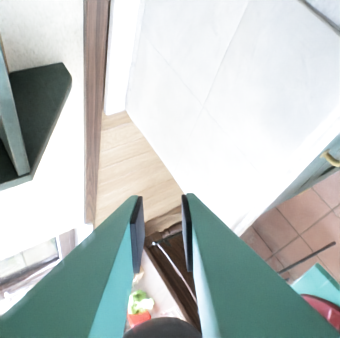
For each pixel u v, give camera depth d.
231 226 0.685
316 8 0.388
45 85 0.698
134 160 1.301
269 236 2.039
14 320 0.054
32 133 0.620
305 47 0.409
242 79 0.517
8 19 0.615
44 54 0.714
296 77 0.434
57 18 0.665
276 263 2.075
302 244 1.826
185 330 0.392
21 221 1.200
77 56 0.765
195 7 0.549
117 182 1.369
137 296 2.060
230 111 0.567
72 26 0.698
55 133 0.930
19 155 0.523
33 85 0.691
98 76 0.821
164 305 1.845
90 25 0.696
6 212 1.103
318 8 0.386
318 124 0.431
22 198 1.090
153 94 0.766
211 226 0.094
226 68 0.538
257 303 0.056
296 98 0.445
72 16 0.680
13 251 1.348
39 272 1.946
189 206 0.116
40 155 0.603
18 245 1.331
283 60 0.443
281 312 0.053
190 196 0.129
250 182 0.585
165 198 1.840
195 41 0.579
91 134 0.989
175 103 0.703
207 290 0.064
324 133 0.437
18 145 0.504
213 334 0.057
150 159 1.368
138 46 0.749
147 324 0.395
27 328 0.052
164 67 0.689
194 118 0.664
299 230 1.806
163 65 0.690
